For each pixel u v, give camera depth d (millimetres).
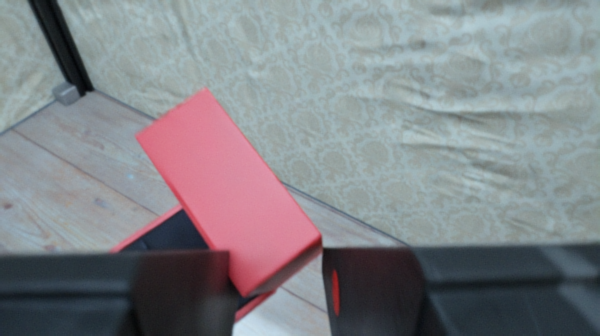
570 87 283
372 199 491
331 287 105
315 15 350
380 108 386
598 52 258
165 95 567
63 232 483
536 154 334
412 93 355
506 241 423
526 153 338
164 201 530
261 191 103
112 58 571
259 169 105
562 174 334
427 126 372
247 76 451
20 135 582
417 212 465
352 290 73
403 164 422
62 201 513
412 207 463
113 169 557
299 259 112
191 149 108
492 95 318
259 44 408
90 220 498
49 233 480
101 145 585
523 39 277
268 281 103
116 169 558
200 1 407
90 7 512
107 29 527
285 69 414
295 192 563
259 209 102
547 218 374
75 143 583
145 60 532
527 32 272
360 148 439
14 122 589
